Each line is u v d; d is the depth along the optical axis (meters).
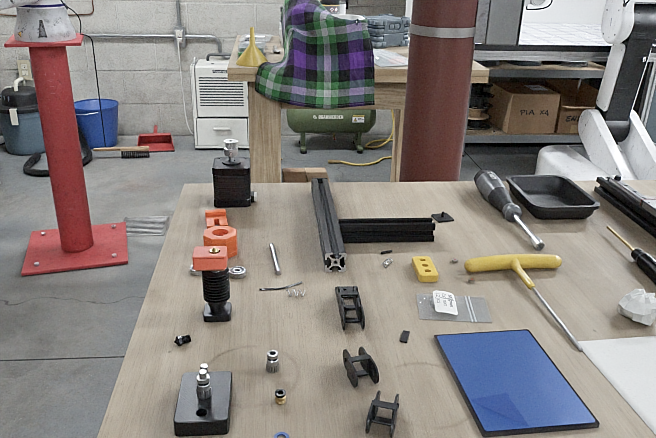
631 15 2.270
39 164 3.454
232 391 0.434
